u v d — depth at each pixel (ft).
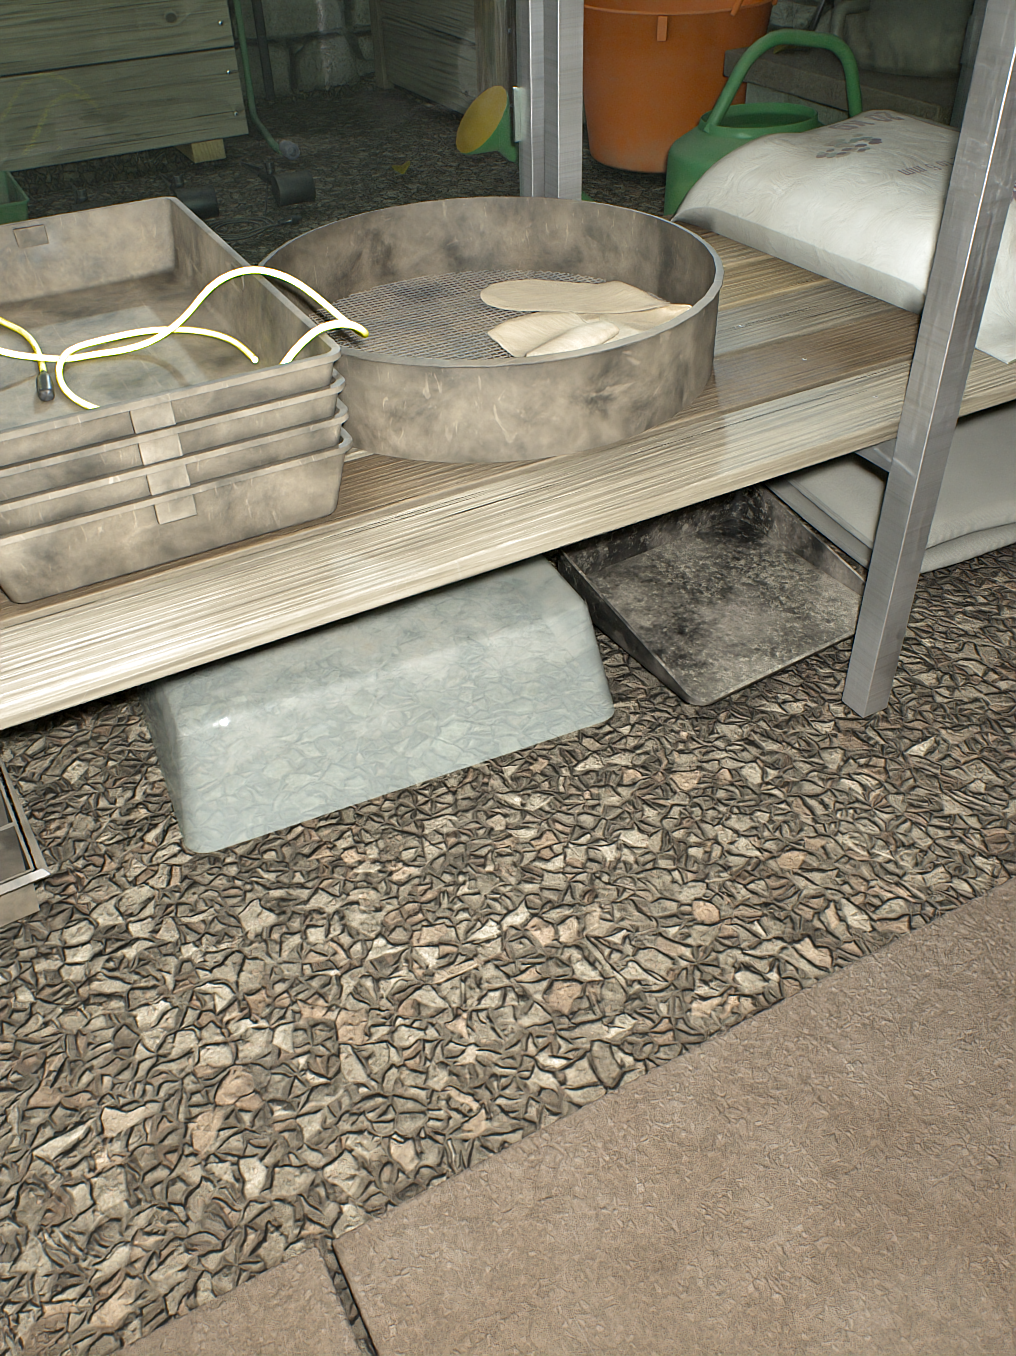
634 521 2.487
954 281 2.442
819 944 2.698
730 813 3.039
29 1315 2.103
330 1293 2.042
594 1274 2.053
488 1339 1.974
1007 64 2.167
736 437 2.681
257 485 2.293
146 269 3.083
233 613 2.186
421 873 2.909
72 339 2.749
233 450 2.204
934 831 2.966
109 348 2.699
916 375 2.625
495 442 2.590
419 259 3.467
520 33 3.597
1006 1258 2.053
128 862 2.969
